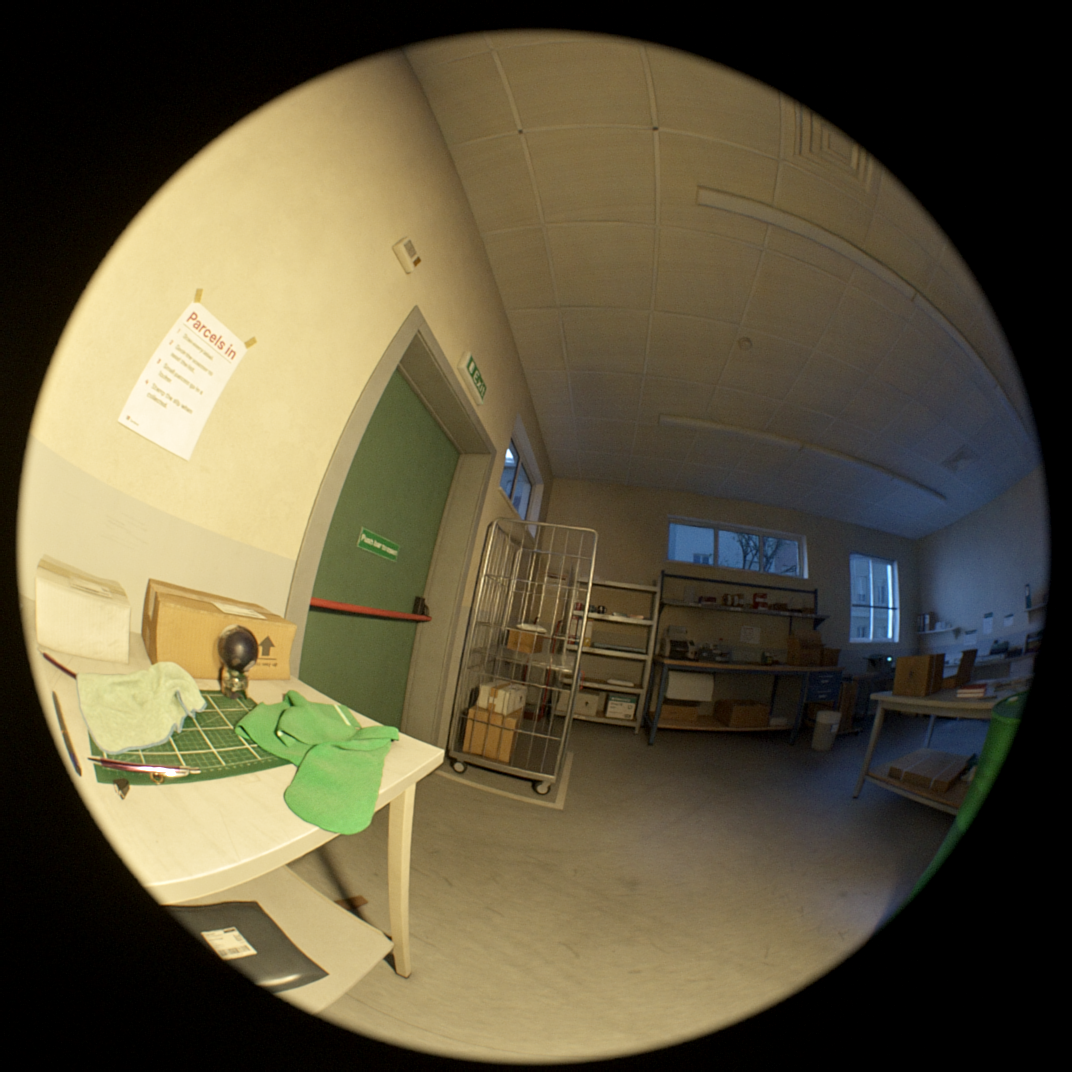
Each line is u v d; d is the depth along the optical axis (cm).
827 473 247.6
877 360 101.7
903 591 266.1
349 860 61.5
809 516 341.3
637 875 78.4
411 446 147.0
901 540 285.7
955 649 137.0
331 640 107.2
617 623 361.3
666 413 252.8
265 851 9.4
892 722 187.1
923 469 151.6
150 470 26.7
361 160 34.4
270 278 38.0
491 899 62.1
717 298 130.6
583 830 116.2
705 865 77.2
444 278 106.6
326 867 52.4
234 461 47.7
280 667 45.2
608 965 29.8
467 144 59.5
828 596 307.3
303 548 71.3
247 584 55.0
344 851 65.1
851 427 173.6
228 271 26.1
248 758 19.1
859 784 86.4
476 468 195.0
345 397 77.9
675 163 56.6
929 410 95.2
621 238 111.7
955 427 79.3
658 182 71.1
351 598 118.5
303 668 91.9
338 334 67.2
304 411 64.7
